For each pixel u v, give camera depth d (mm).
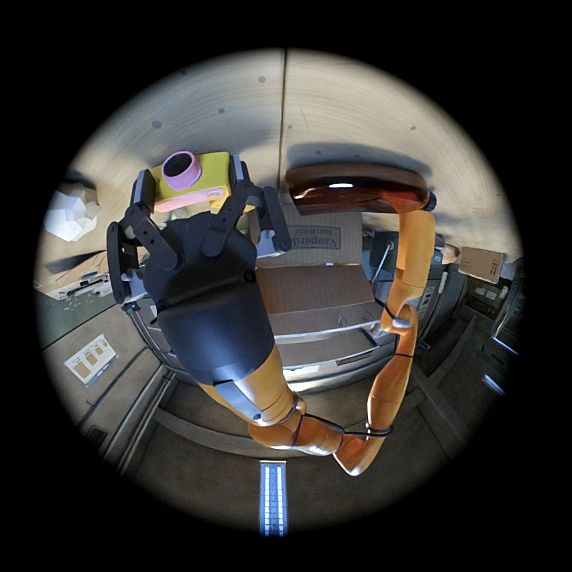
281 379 76
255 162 76
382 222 260
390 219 209
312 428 105
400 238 168
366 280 267
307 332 534
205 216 54
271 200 72
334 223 245
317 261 281
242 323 51
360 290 255
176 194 52
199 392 1414
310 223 244
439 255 169
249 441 653
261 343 60
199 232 55
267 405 62
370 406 141
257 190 70
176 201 59
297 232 252
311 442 80
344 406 1161
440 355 990
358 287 258
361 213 231
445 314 1110
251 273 74
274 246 83
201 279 59
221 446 517
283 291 253
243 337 51
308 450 74
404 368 136
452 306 1056
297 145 52
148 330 946
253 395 53
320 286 258
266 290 254
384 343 1117
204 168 51
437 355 1052
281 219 77
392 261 370
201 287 59
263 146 53
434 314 995
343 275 271
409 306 195
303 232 252
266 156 68
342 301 243
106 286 400
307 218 239
